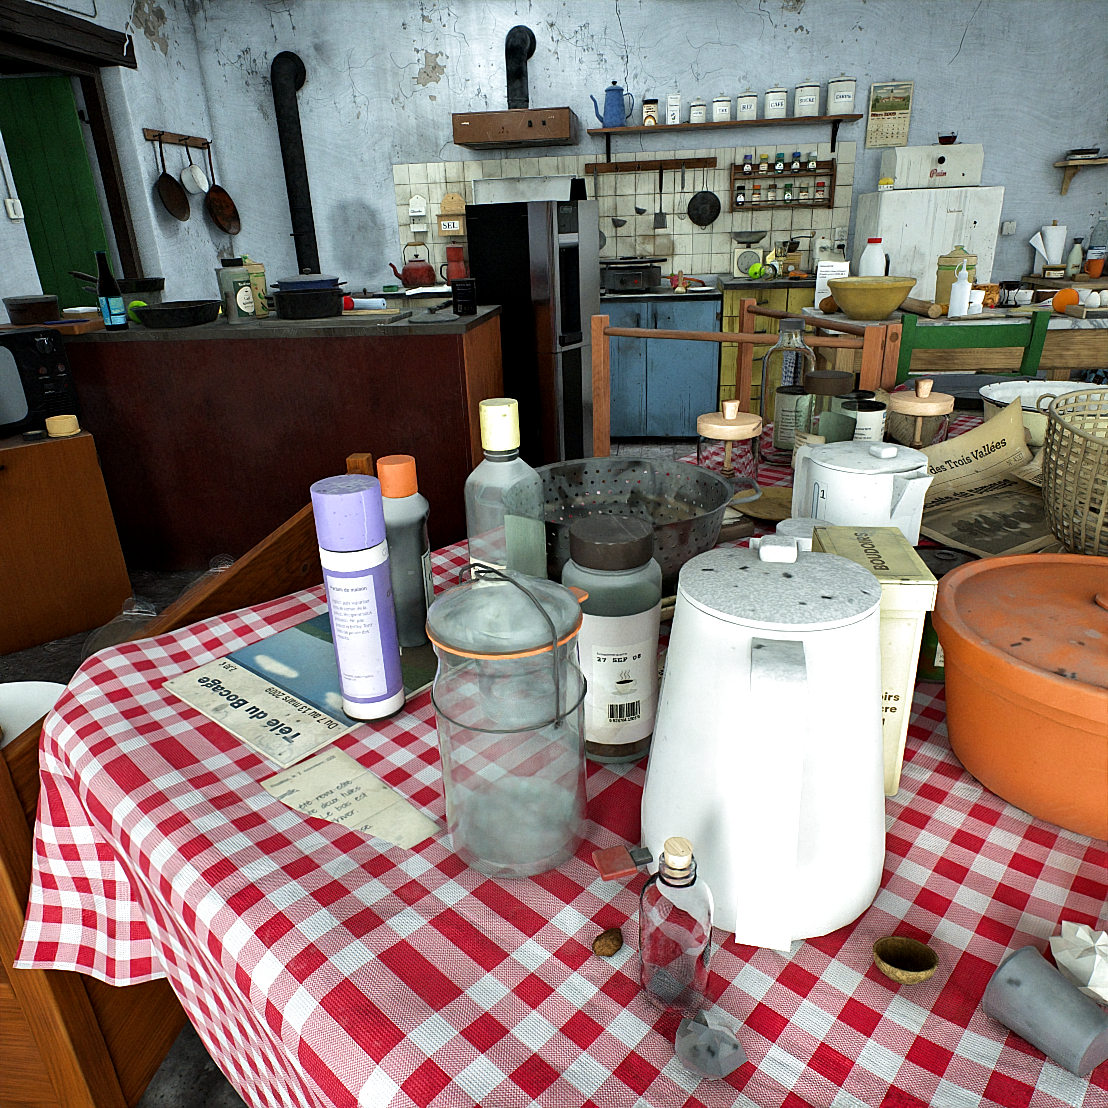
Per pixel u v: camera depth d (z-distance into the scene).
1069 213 4.316
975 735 0.599
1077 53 4.047
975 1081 0.401
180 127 4.406
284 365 2.715
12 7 3.268
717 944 0.489
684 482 0.943
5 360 2.445
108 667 0.801
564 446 3.401
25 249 3.355
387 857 0.563
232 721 0.724
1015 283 2.897
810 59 4.204
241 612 0.923
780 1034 0.433
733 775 0.463
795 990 0.458
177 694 0.770
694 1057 0.408
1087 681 0.516
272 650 0.844
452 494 2.814
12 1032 0.935
